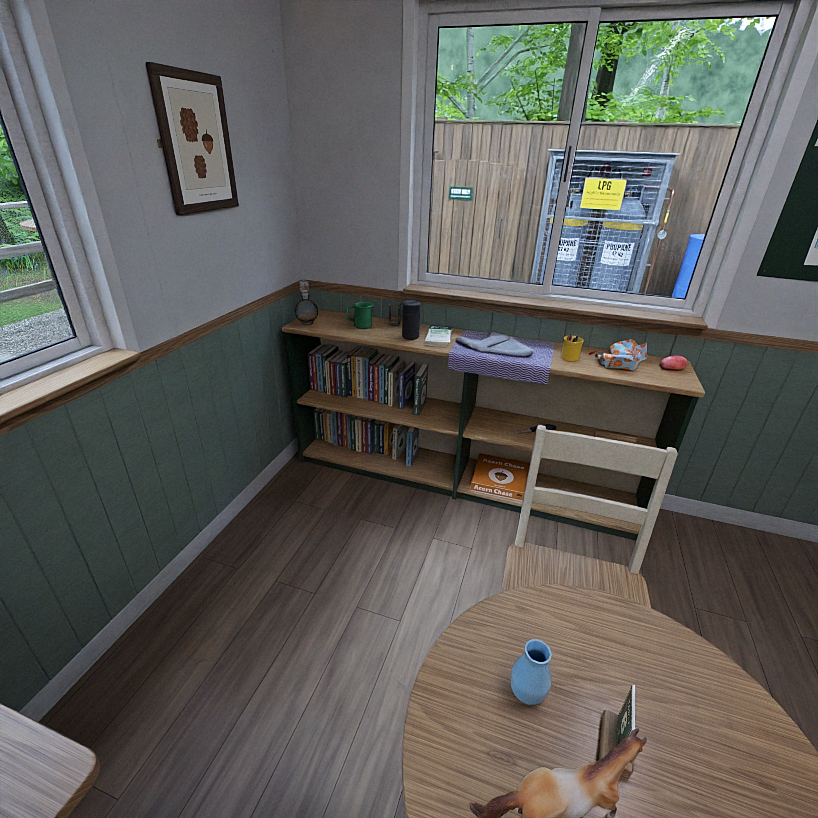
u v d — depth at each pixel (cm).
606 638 89.3
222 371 193.6
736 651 168.2
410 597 184.3
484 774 69.3
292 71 196.9
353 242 223.0
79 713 144.0
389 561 200.0
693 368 199.4
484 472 236.2
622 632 90.5
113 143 131.9
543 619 92.5
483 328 221.3
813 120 152.8
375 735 141.0
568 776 59.2
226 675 155.5
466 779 68.7
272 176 202.5
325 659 161.2
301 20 187.1
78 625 149.3
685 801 67.1
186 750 136.1
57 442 131.6
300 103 201.7
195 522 194.6
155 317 156.7
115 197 135.4
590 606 95.5
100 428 143.9
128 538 162.2
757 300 180.9
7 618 127.2
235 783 129.5
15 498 123.5
